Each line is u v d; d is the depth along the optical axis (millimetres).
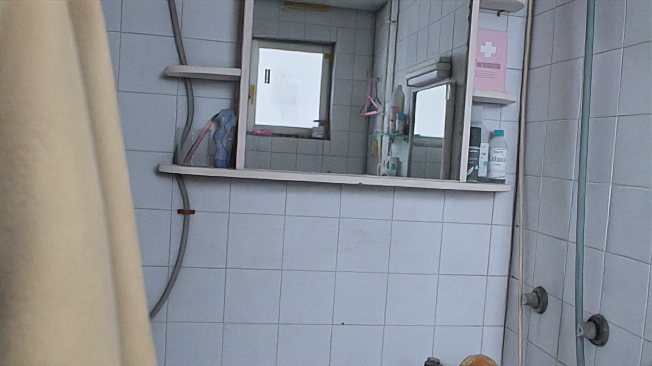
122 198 425
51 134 322
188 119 1589
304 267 1689
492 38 1635
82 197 330
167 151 1602
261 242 1663
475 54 1569
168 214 1614
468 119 1578
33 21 329
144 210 1602
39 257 311
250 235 1657
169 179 1608
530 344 1655
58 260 314
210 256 1642
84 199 331
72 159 328
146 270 1615
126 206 428
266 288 1675
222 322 1662
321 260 1696
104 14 1549
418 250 1744
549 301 1572
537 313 1628
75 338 315
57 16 336
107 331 338
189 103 1587
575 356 1444
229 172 1473
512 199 1783
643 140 1247
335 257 1703
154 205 1606
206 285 1646
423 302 1758
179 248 1626
